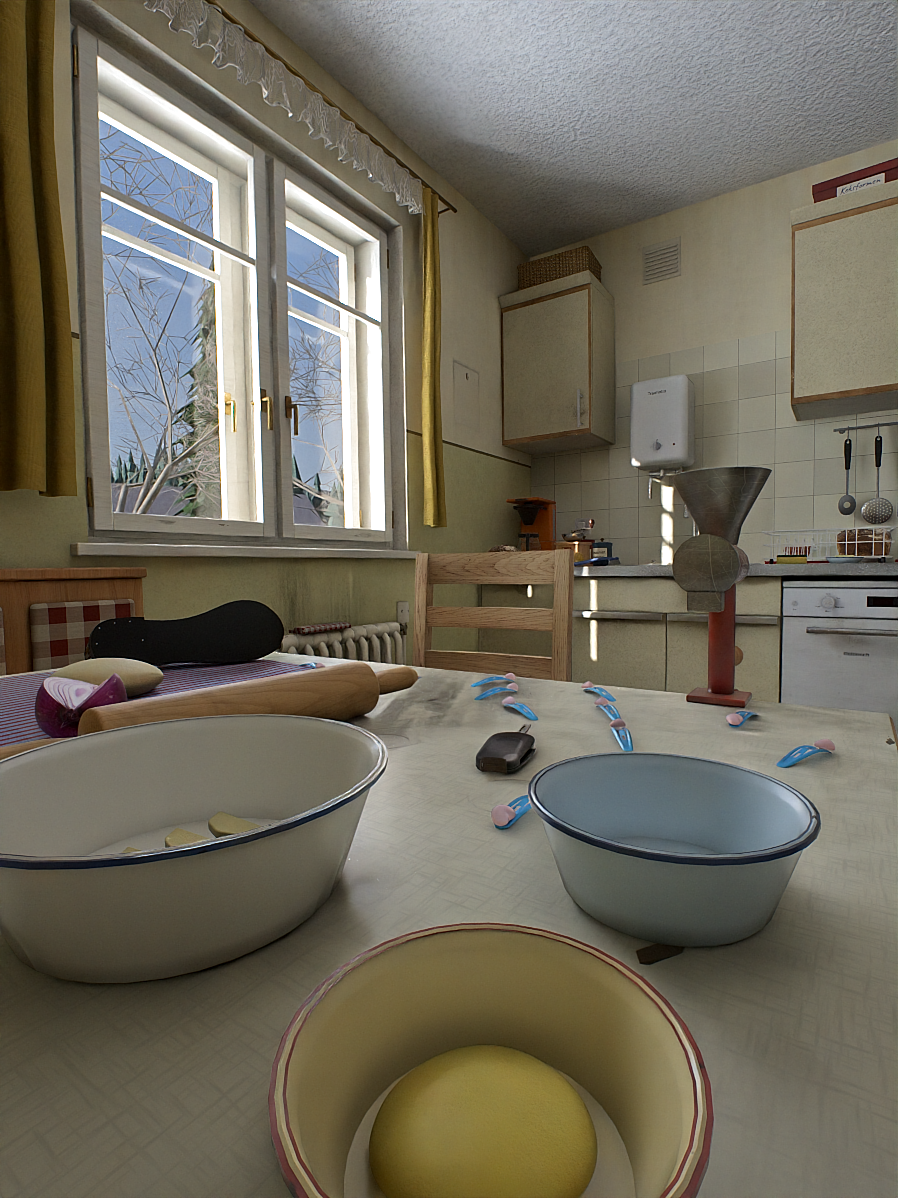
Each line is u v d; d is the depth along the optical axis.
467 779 0.424
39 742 0.388
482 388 2.808
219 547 1.619
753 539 2.648
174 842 0.288
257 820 0.349
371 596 2.191
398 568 2.317
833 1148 0.149
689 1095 0.129
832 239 2.148
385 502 2.316
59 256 1.218
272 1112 0.125
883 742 0.492
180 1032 0.192
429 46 1.858
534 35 1.822
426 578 1.498
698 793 0.315
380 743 0.307
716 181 2.545
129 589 1.413
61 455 1.237
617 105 2.113
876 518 2.335
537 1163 0.127
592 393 2.712
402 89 2.030
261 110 1.738
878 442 2.318
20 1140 0.154
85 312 1.399
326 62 1.911
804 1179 0.141
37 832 0.286
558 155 2.376
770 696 2.132
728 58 1.909
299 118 1.754
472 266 2.714
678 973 0.217
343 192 2.082
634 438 2.732
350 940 0.240
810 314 2.202
